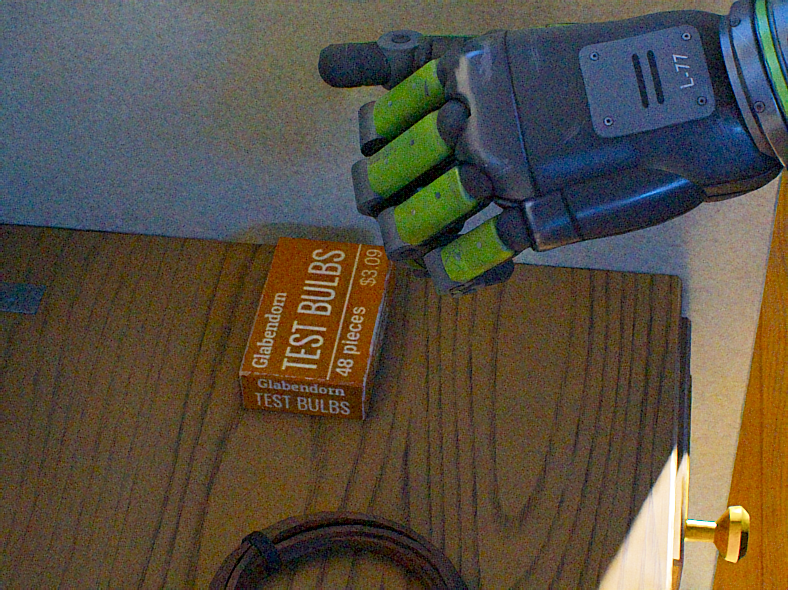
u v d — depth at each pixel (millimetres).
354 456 767
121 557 730
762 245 825
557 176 611
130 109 817
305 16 771
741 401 894
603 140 609
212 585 703
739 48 599
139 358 808
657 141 608
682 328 849
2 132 835
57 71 807
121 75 804
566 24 645
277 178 834
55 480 758
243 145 823
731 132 606
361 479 758
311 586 719
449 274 636
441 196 628
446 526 740
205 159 832
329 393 771
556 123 612
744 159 609
